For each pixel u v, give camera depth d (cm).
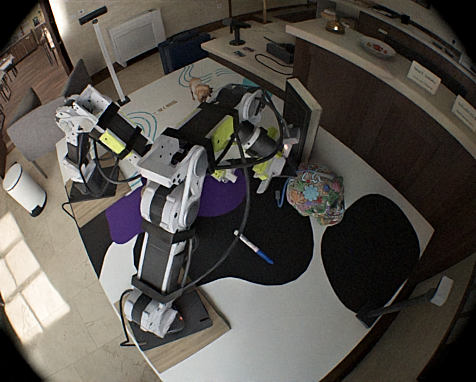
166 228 35.7
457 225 67.4
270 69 116.6
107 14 220.0
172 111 99.1
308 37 78.0
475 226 58.1
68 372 96.1
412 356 57.9
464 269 67.8
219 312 57.3
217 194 76.1
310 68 94.8
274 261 64.0
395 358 68.3
